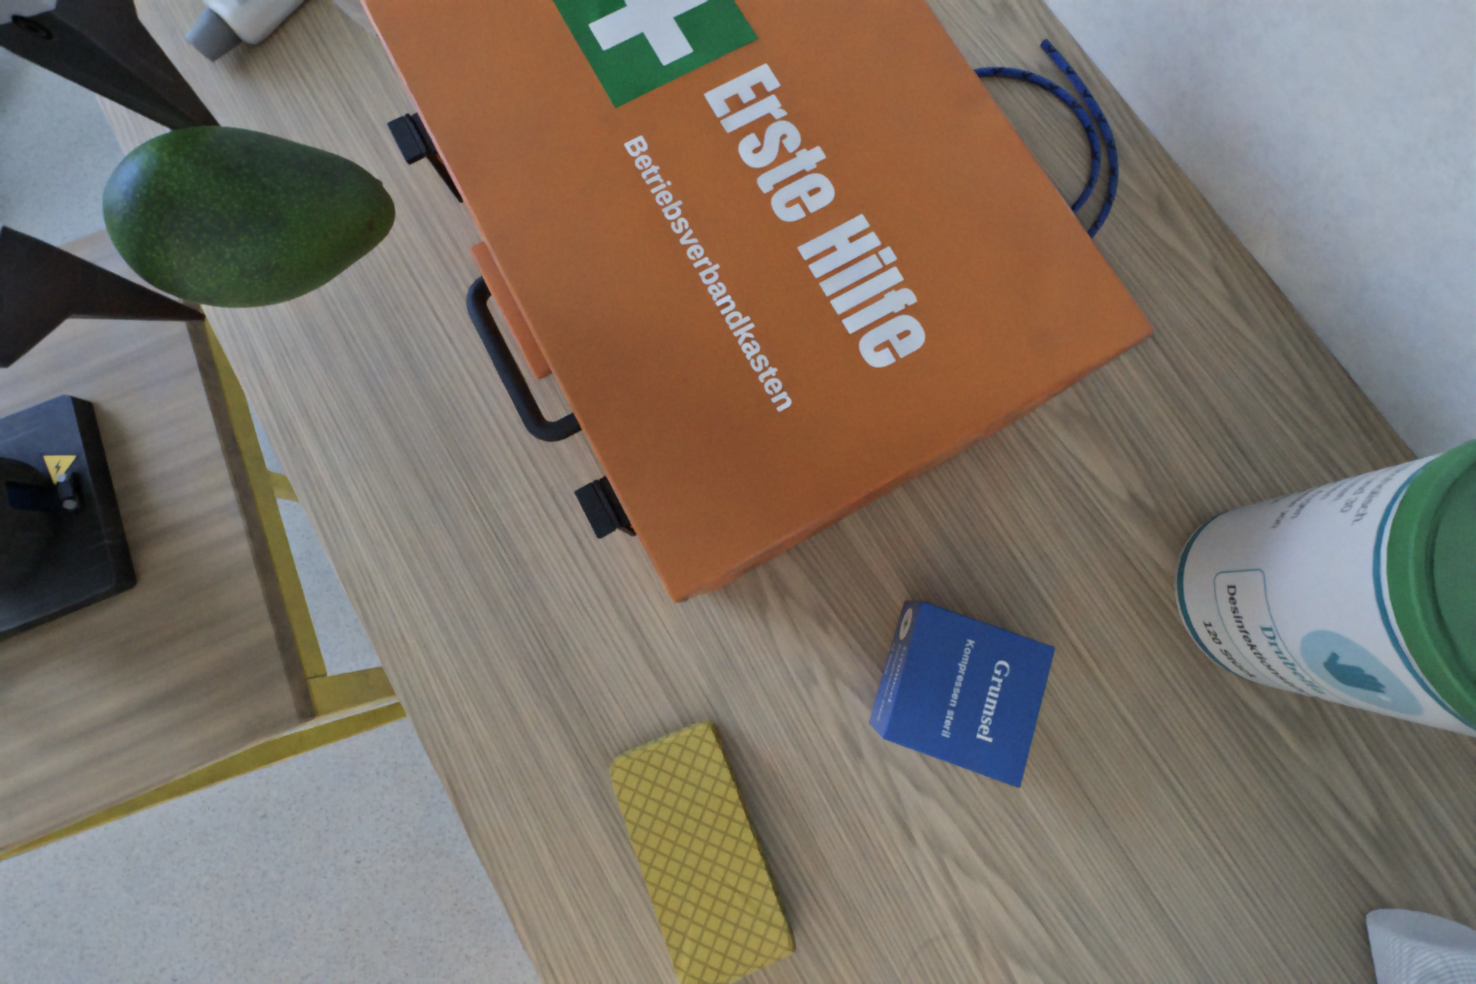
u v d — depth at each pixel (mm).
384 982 1154
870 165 297
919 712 332
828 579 384
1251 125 378
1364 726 368
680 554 267
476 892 1179
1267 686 372
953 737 330
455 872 1185
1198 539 373
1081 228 292
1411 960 318
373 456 398
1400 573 238
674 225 293
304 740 776
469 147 300
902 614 373
